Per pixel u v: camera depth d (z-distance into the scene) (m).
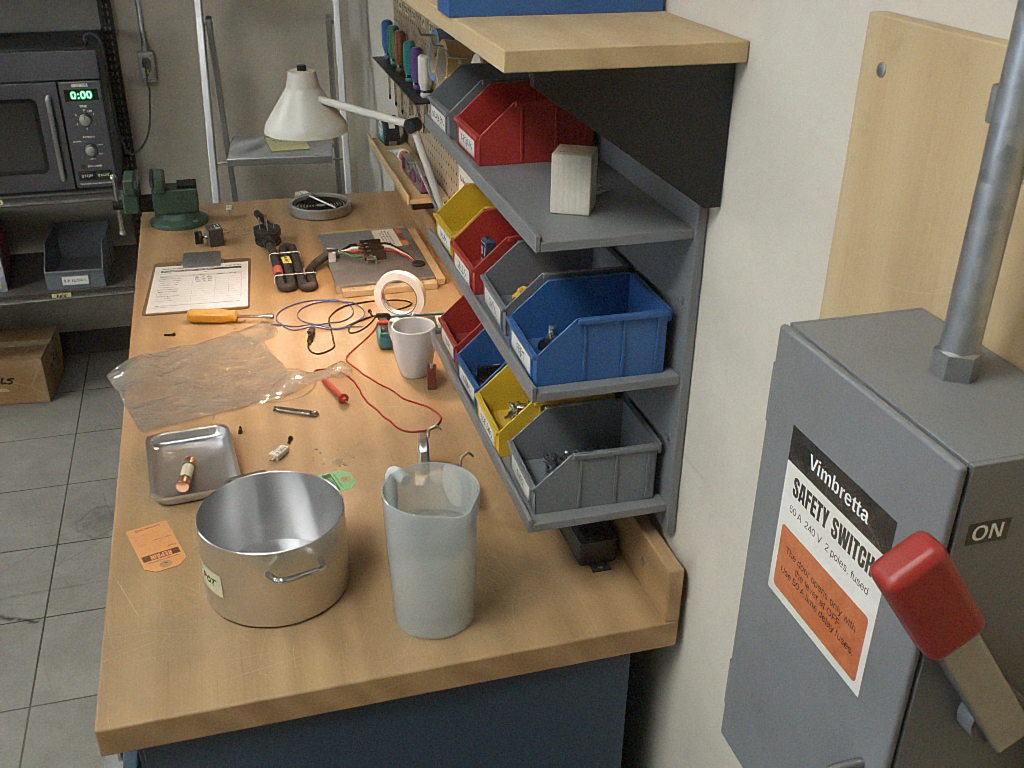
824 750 0.782
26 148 3.326
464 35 1.115
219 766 1.294
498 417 1.552
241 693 1.250
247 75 3.803
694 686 1.385
